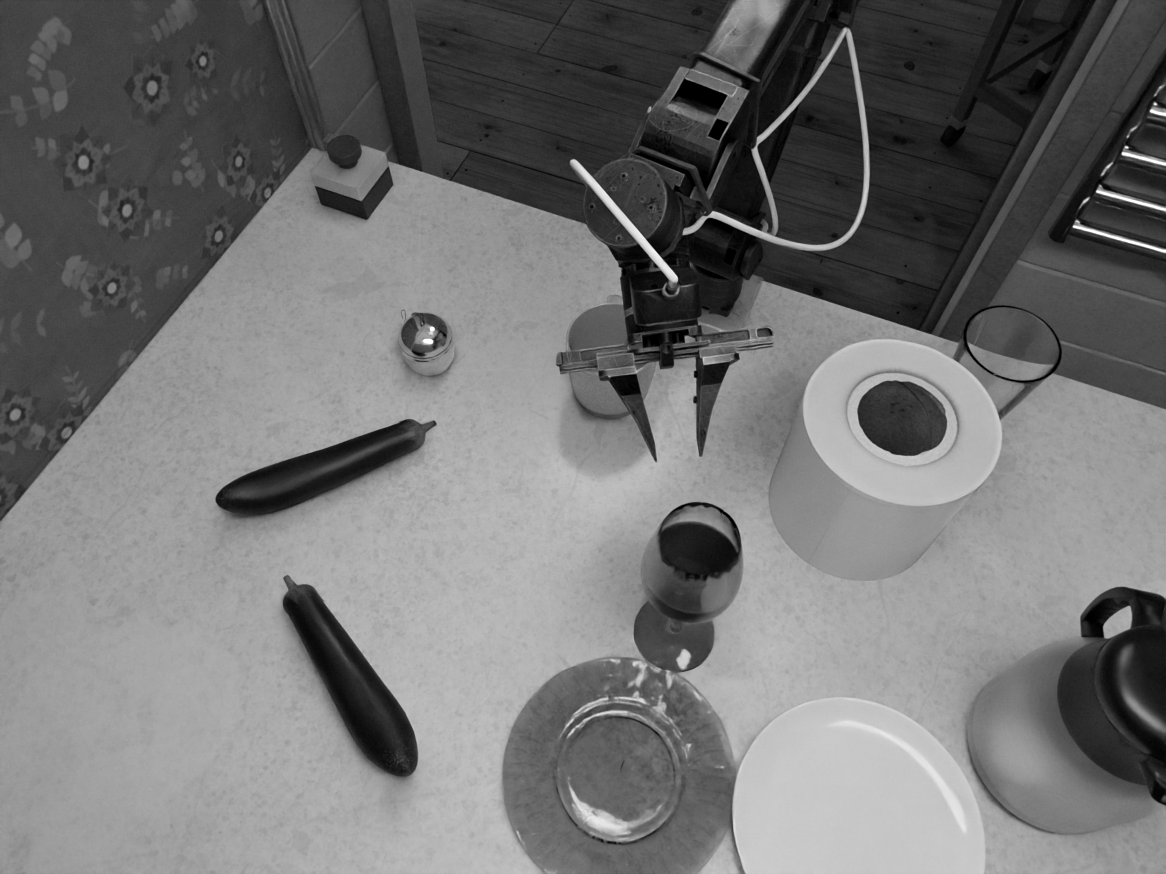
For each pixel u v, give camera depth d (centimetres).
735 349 69.1
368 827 76.0
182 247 101.0
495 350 101.0
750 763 77.2
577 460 93.9
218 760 78.7
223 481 92.5
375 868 74.4
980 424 76.5
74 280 88.3
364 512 90.8
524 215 111.3
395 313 103.6
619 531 89.8
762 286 105.7
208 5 92.1
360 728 76.1
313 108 111.4
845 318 103.4
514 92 257.8
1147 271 132.5
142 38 85.8
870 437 87.1
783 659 83.3
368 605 85.9
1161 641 62.1
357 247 108.6
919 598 86.4
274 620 85.1
